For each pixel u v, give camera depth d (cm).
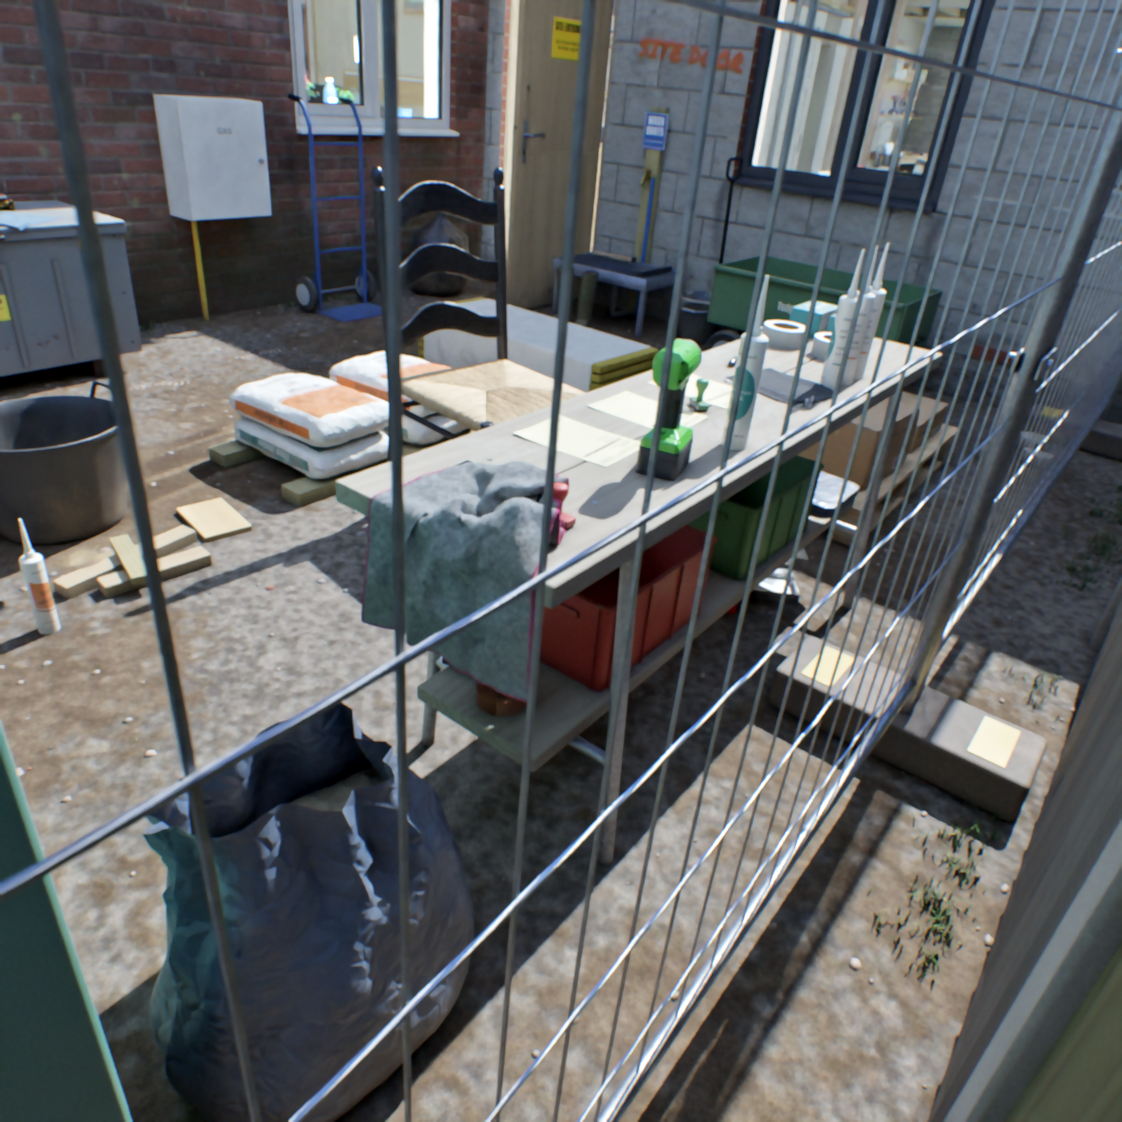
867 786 190.1
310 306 498.6
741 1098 128.6
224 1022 98.3
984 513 169.9
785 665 208.7
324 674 208.7
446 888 117.7
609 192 549.4
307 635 222.2
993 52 397.7
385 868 106.9
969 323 444.9
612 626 157.3
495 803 176.5
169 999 108.4
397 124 26.5
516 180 500.0
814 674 106.5
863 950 153.0
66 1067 77.1
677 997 141.7
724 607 197.7
